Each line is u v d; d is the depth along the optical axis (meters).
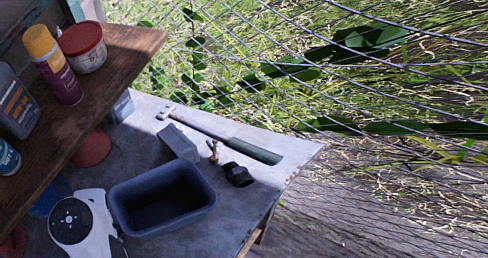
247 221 0.649
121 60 0.681
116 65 0.680
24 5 0.769
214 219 0.677
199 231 0.677
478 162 1.301
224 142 0.762
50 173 0.597
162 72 1.282
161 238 0.706
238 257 1.124
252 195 0.671
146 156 0.844
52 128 0.665
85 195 0.557
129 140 0.901
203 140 0.791
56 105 0.703
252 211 0.655
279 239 1.295
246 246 1.131
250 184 0.677
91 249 0.379
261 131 0.737
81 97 0.669
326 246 1.251
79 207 0.402
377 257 1.220
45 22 0.835
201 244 0.662
